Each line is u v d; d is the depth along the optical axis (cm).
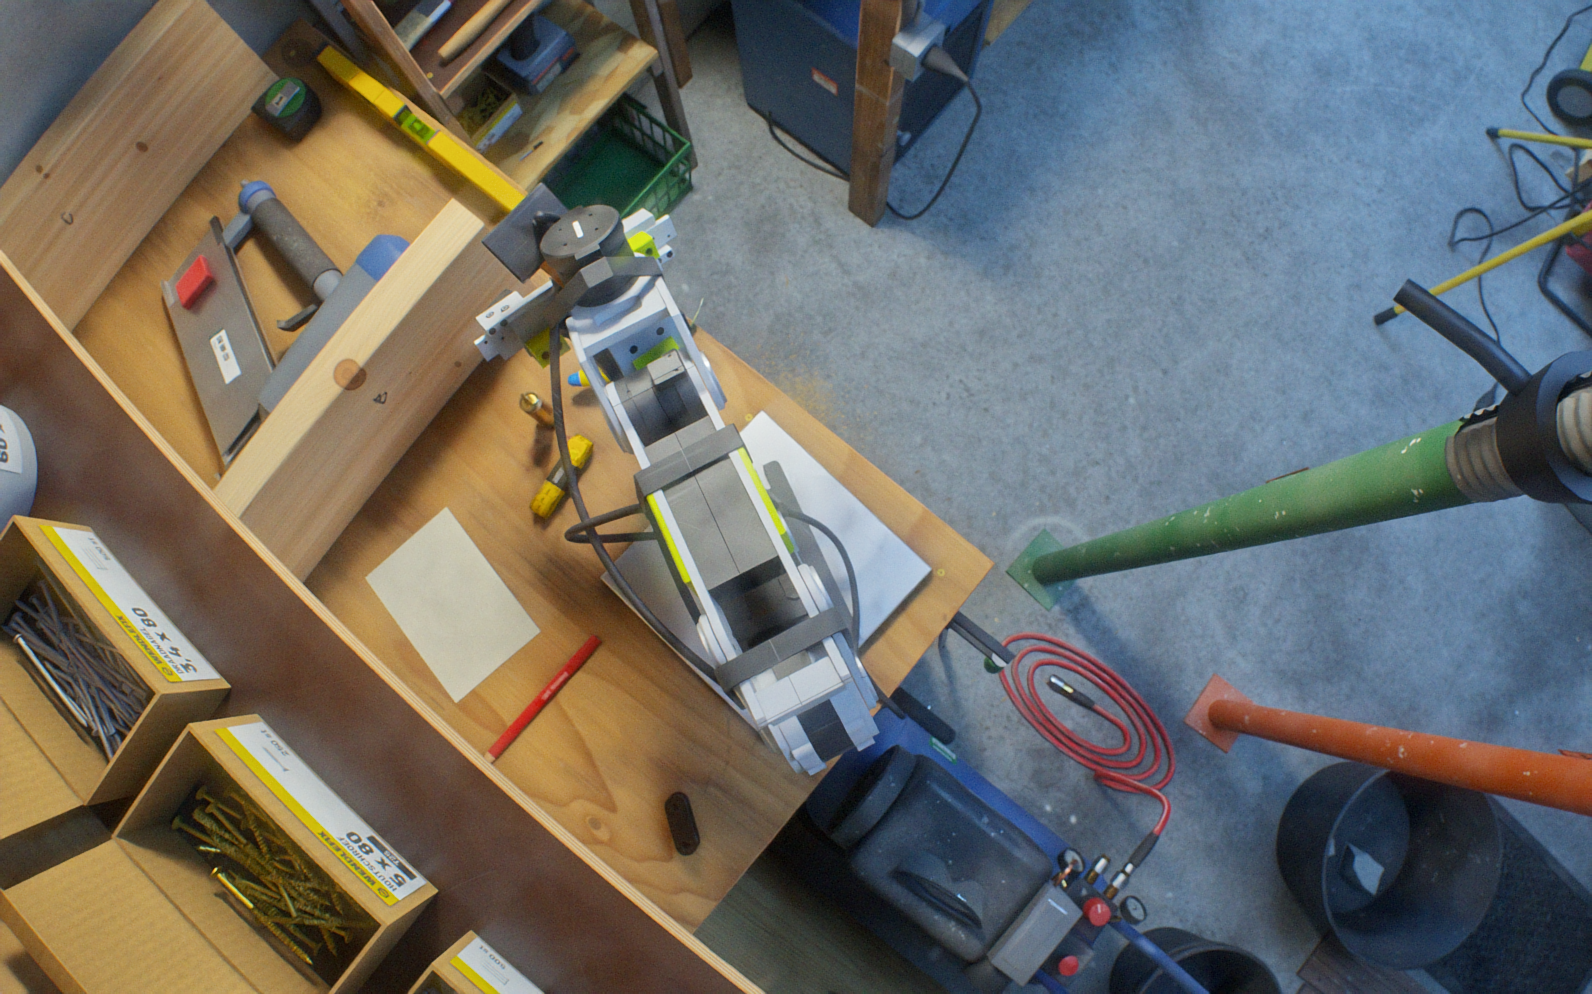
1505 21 203.6
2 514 51.7
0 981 36.2
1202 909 177.3
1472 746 101.1
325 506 93.5
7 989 36.2
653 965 51.2
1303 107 199.2
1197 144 197.7
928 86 172.1
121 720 50.0
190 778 49.4
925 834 128.4
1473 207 195.7
